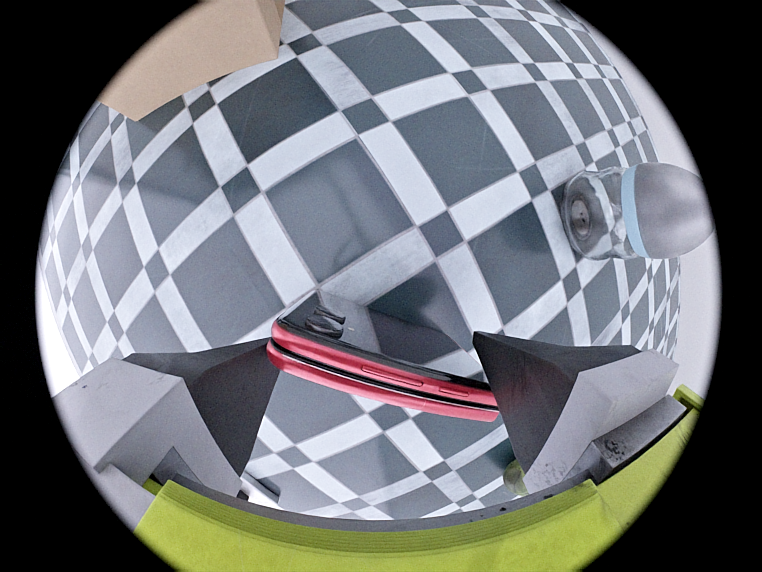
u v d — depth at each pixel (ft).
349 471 0.557
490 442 0.591
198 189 0.399
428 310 0.495
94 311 0.395
